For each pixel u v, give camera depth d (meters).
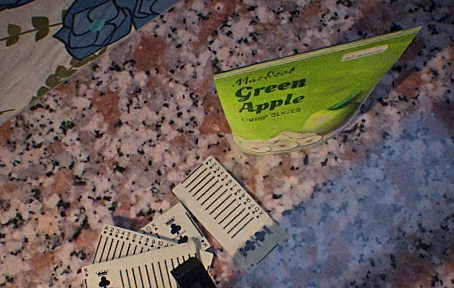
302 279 0.434
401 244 0.434
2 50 0.380
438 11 0.467
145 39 0.479
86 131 0.467
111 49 0.479
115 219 0.452
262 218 0.443
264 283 0.435
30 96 0.461
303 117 0.365
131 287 0.435
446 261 0.430
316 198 0.445
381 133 0.451
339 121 0.389
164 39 0.478
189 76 0.471
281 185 0.449
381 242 0.435
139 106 0.468
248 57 0.470
